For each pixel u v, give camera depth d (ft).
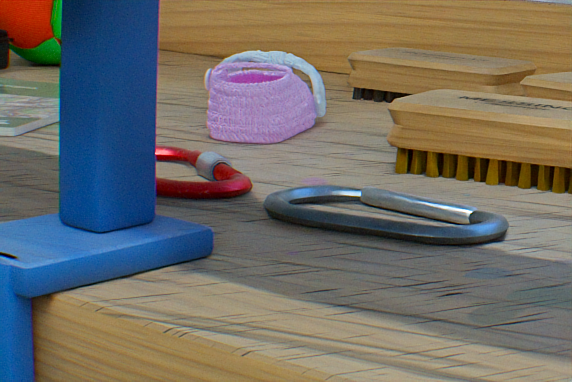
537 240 2.002
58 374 1.566
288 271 1.750
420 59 3.245
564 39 3.437
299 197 2.116
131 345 1.497
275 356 1.415
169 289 1.627
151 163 1.760
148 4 1.725
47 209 1.982
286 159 2.504
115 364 1.513
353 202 2.181
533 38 3.479
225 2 3.966
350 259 1.831
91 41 1.670
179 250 1.735
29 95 2.972
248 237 1.911
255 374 1.407
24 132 2.580
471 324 1.576
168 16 4.083
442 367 1.419
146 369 1.488
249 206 2.104
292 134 2.741
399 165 2.435
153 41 1.740
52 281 1.555
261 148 2.597
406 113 2.407
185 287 1.641
